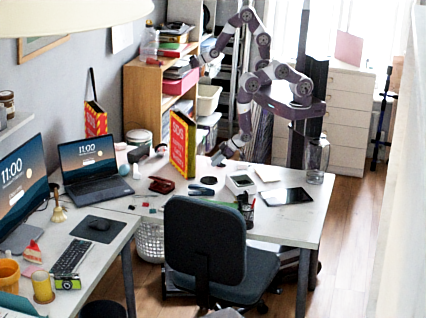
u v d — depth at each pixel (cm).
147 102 385.6
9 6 60.9
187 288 281.4
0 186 213.4
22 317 181.7
